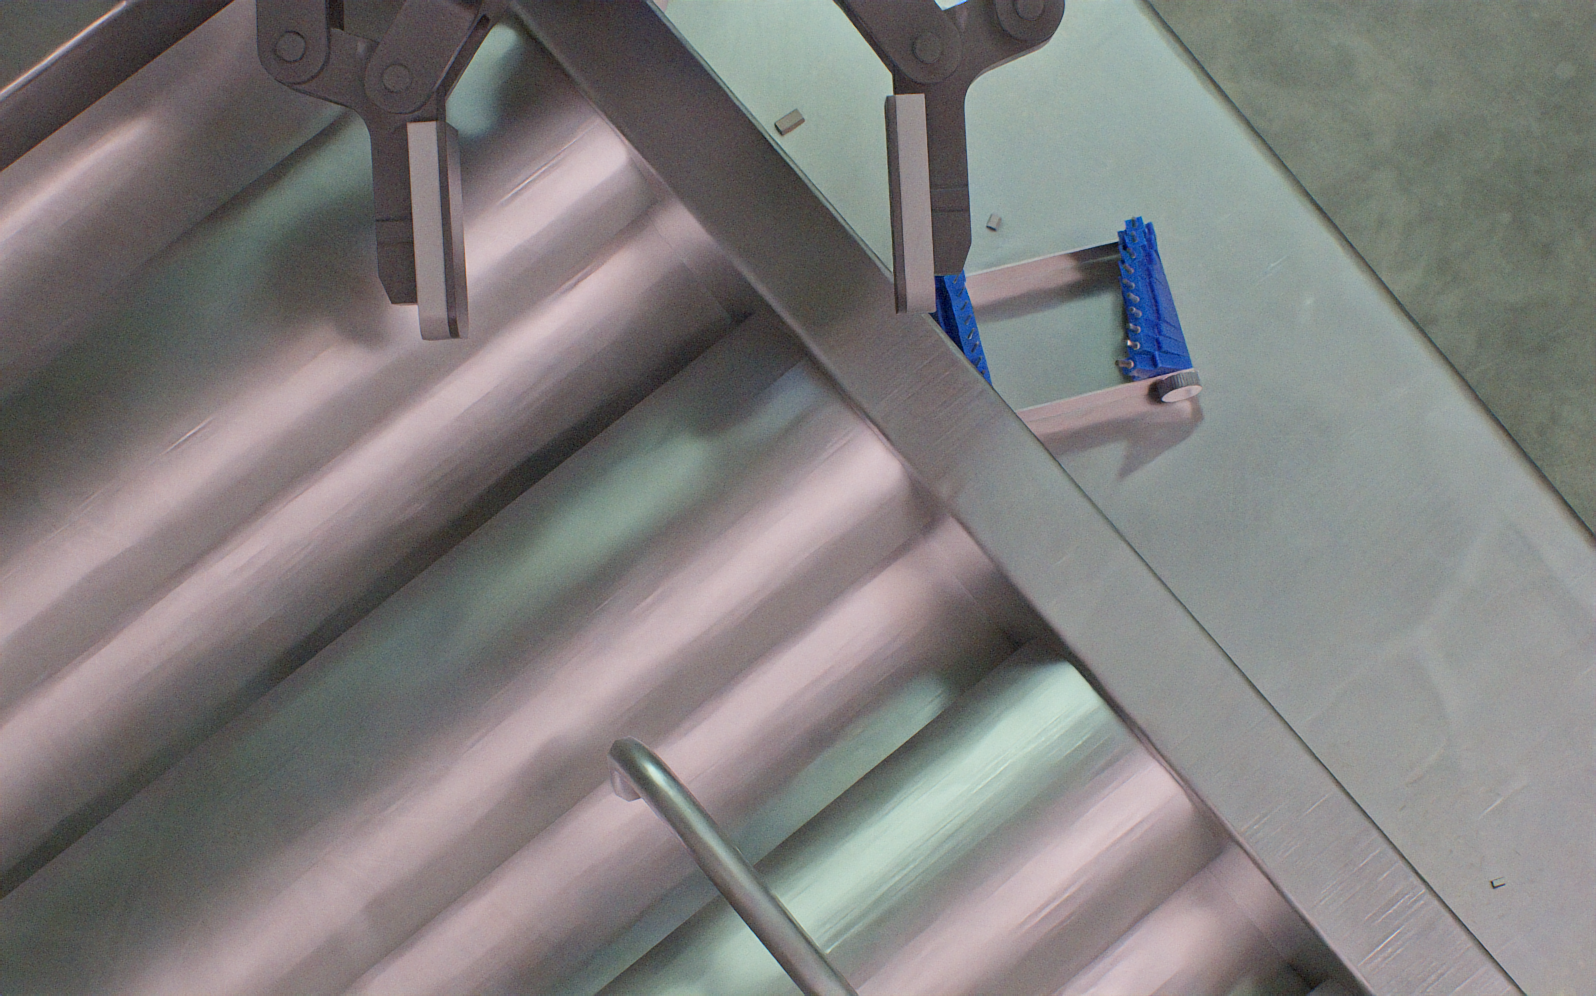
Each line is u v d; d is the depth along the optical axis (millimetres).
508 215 674
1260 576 838
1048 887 639
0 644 654
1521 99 1857
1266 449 847
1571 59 1863
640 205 684
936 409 659
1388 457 846
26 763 675
